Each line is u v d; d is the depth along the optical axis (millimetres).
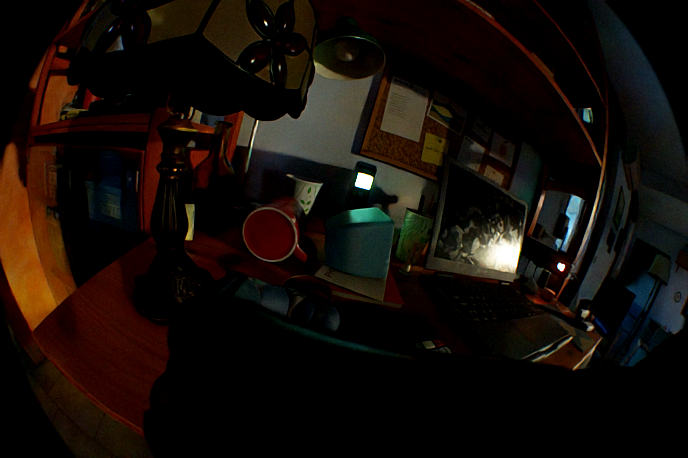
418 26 282
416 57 413
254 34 57
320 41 223
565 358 182
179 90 91
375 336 201
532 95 313
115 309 102
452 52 330
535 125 433
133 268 155
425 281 334
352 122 517
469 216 363
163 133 100
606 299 1052
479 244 376
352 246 270
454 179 347
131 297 124
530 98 330
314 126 509
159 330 115
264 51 64
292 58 83
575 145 358
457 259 364
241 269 242
